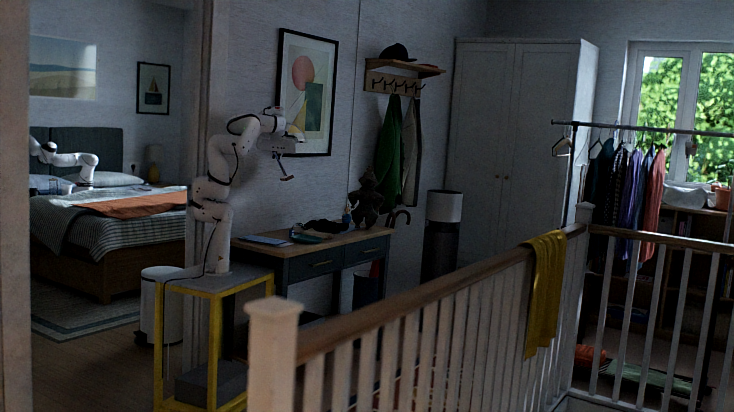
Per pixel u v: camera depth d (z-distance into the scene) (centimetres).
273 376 128.9
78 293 466.4
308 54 348.5
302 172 360.0
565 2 504.1
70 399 304.7
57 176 620.3
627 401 348.4
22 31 216.1
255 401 132.0
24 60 218.2
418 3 442.8
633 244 328.1
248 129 272.5
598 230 336.0
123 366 347.6
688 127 473.3
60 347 366.2
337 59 369.4
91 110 650.1
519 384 279.2
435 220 429.0
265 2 316.5
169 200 522.4
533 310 269.6
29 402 236.6
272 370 128.7
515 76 472.8
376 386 345.9
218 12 289.7
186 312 311.1
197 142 295.5
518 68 471.1
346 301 416.9
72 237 454.1
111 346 374.1
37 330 387.9
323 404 321.2
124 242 450.7
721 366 410.6
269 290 296.2
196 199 275.3
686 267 315.3
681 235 449.2
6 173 218.3
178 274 274.8
